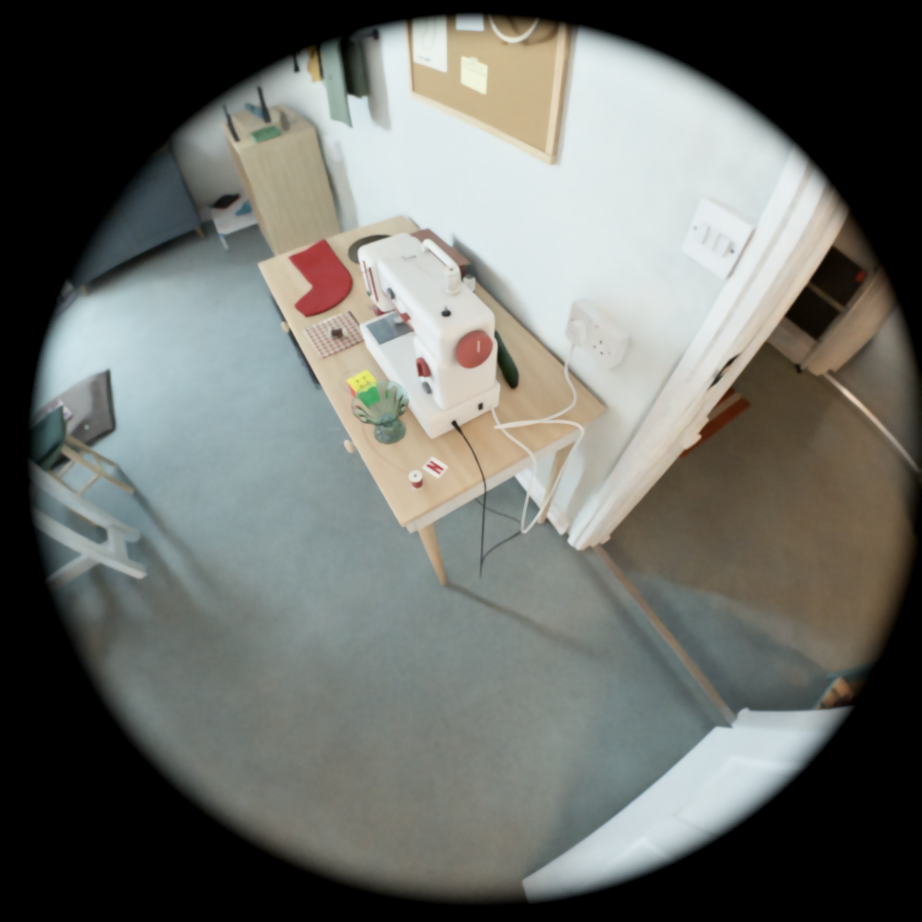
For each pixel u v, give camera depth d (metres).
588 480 1.200
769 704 1.209
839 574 1.439
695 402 0.710
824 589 1.410
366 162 1.470
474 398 0.835
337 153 1.645
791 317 1.900
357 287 1.159
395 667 1.292
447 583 1.439
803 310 1.829
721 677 1.265
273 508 1.585
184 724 1.162
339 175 1.838
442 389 0.752
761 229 0.447
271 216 1.890
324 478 1.658
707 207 0.488
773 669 1.269
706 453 1.735
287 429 1.786
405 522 0.782
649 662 1.299
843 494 1.627
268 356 2.027
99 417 1.768
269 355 2.031
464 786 1.113
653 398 0.801
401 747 1.168
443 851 1.013
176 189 2.275
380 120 1.192
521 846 1.022
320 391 1.902
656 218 0.590
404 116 1.057
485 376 0.794
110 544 1.312
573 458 1.215
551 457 1.344
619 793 1.095
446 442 0.876
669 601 1.405
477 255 1.123
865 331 1.749
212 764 1.105
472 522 1.561
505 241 0.973
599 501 1.164
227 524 1.545
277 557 1.480
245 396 1.888
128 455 1.710
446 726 1.202
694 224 0.518
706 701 1.228
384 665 1.295
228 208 2.679
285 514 1.572
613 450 1.013
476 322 0.667
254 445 1.741
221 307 2.250
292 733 1.176
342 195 1.955
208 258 2.543
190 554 1.476
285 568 1.459
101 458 1.586
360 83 1.062
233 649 1.303
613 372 0.870
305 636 1.336
